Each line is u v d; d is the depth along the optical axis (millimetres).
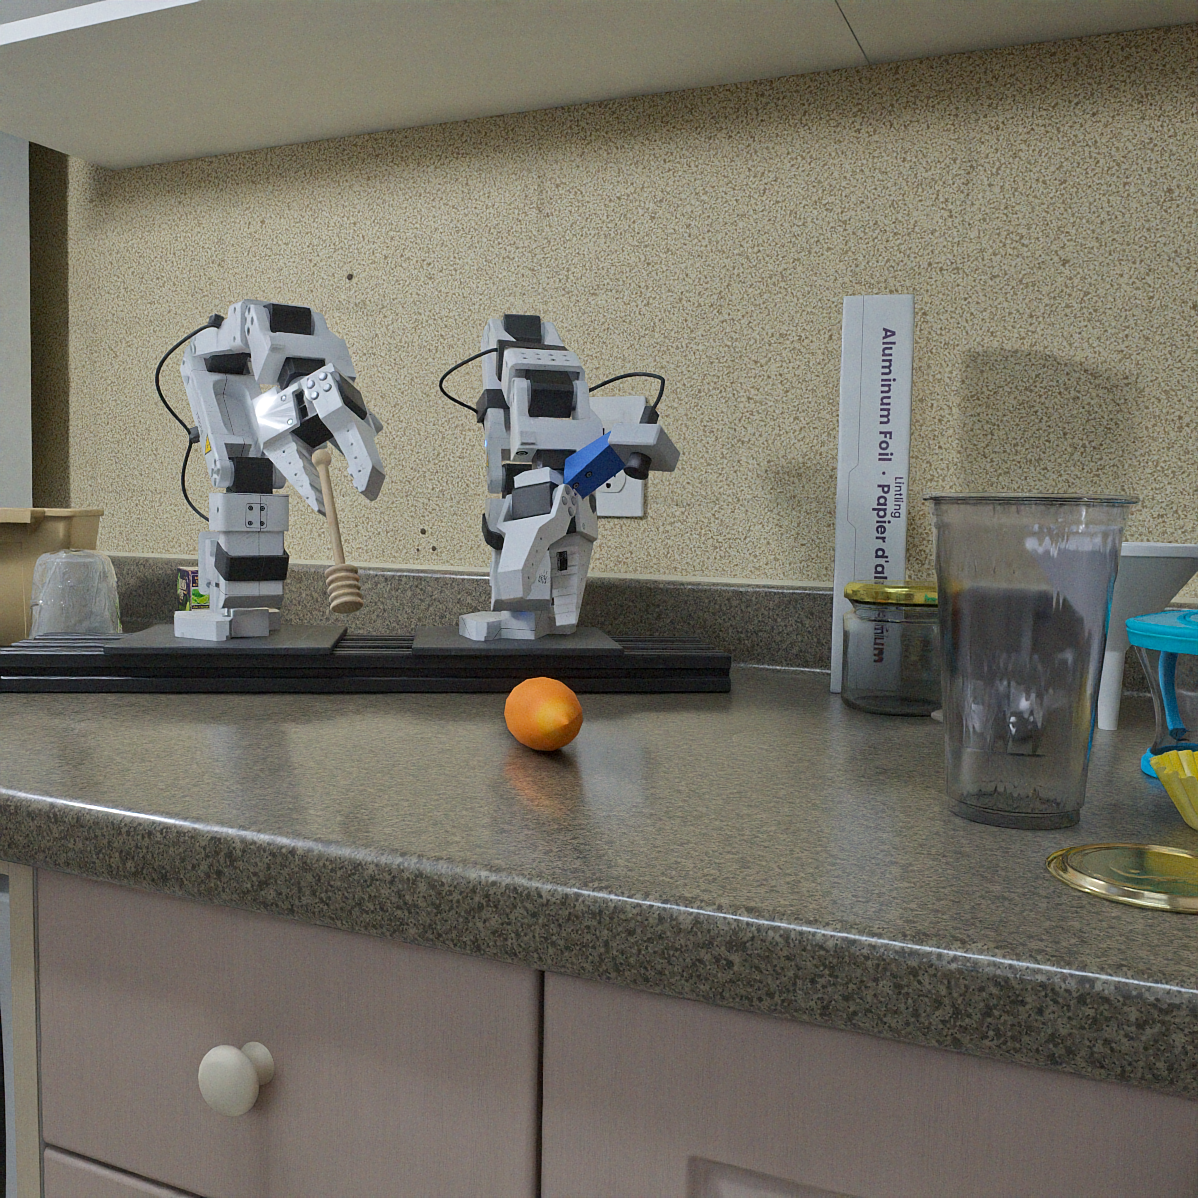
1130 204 911
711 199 1050
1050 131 932
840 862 461
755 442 1047
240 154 1264
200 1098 548
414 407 1191
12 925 595
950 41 932
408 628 1186
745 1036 434
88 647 858
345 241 1215
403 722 747
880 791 584
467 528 1174
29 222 1313
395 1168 504
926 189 974
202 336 880
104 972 569
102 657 833
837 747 694
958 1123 404
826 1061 422
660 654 891
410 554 1203
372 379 1211
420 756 645
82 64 1015
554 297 1120
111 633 954
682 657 892
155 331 1328
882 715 810
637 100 1074
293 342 777
